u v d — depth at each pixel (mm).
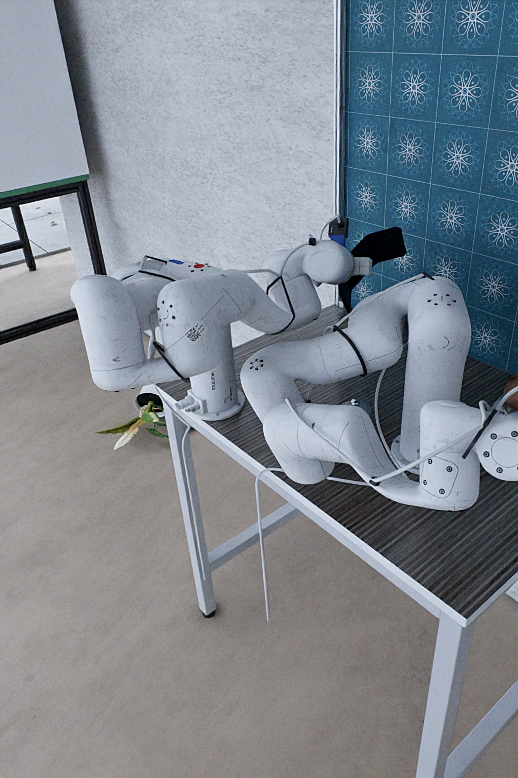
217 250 2468
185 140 2353
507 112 1136
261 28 1790
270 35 1771
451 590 885
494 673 1643
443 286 1013
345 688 1633
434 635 1749
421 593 903
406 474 1099
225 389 1258
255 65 1871
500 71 1117
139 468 2451
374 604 1848
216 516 2200
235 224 2291
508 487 1055
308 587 1915
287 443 916
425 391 1017
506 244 1242
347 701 1603
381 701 1597
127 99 2601
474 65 1150
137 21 2311
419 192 1358
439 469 768
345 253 1066
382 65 1306
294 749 1509
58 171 2852
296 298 1076
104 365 894
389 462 884
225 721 1578
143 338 3392
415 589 911
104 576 2000
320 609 1845
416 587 907
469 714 1556
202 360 909
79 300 880
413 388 1032
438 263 1392
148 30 2274
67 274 4267
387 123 1353
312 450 893
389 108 1334
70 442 2624
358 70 1359
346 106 1424
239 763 1489
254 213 2166
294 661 1707
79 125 2830
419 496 791
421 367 996
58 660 1753
